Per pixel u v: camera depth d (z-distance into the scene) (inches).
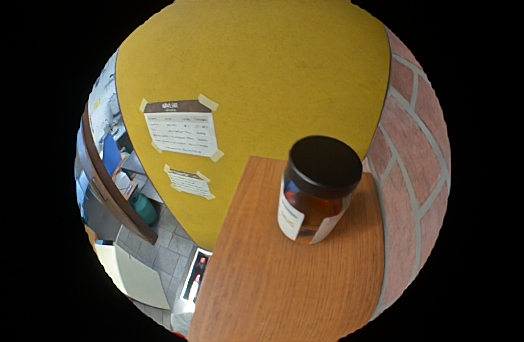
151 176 21.78
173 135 15.22
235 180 17.88
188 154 16.69
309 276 6.22
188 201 23.72
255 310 5.11
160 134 15.49
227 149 15.16
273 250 7.22
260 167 10.94
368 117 10.23
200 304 5.07
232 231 7.89
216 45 8.91
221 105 12.22
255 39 8.37
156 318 30.71
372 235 7.30
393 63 6.35
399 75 6.11
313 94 10.29
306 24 6.97
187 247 66.50
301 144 5.72
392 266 5.24
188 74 10.69
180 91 11.81
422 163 4.84
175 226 73.54
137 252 59.35
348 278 5.86
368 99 9.34
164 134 15.37
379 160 9.93
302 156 5.30
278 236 7.72
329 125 11.55
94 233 46.70
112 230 63.78
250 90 11.01
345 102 10.05
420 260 2.75
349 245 7.11
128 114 14.34
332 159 5.21
